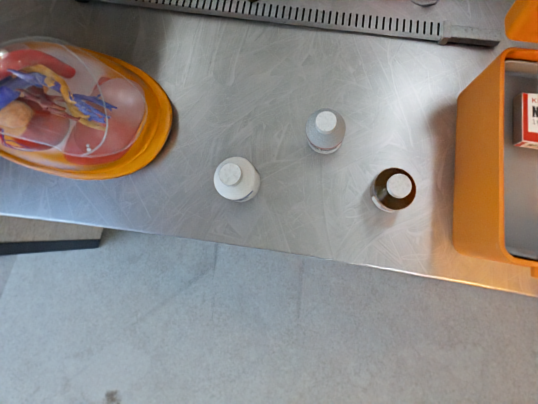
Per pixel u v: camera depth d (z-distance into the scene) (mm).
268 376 1449
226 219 739
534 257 554
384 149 775
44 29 852
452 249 723
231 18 859
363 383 1442
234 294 1523
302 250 723
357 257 719
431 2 830
